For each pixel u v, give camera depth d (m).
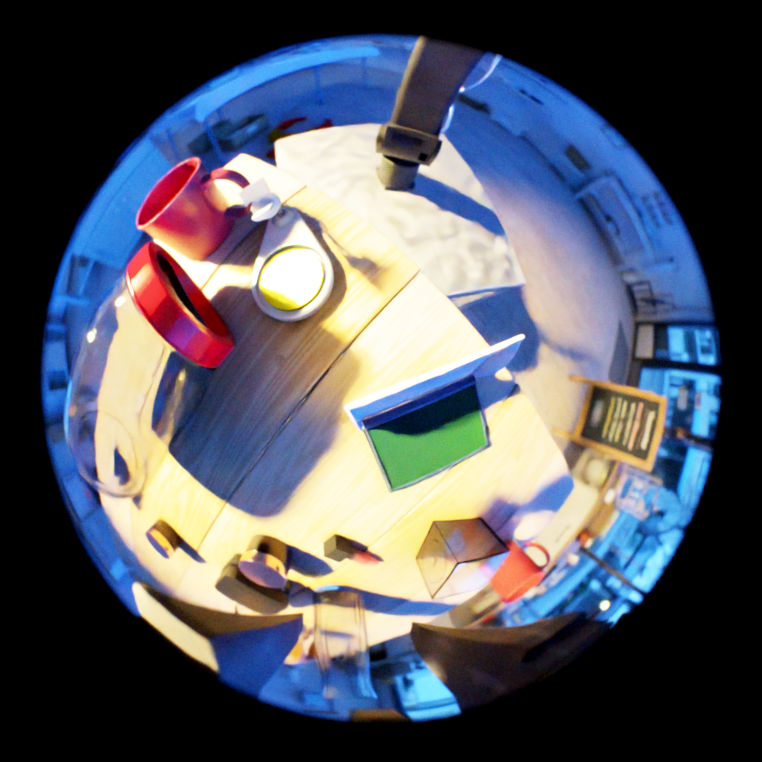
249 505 0.186
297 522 0.196
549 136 0.660
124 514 0.134
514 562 0.199
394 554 0.220
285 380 0.184
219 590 0.135
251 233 0.164
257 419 0.183
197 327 0.088
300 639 0.156
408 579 0.230
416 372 0.202
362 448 0.200
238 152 0.654
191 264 0.153
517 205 0.995
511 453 0.231
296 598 0.207
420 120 0.102
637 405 0.594
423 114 0.091
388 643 0.973
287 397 0.186
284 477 0.191
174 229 0.089
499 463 0.229
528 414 0.230
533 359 1.079
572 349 1.147
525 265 1.028
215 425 0.175
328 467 0.197
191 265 0.153
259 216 0.094
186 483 0.171
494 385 0.217
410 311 0.196
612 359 1.297
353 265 0.185
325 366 0.189
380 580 0.222
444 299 0.200
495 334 1.021
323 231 0.177
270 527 0.192
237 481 0.183
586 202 1.115
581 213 1.146
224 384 0.175
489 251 0.288
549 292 1.074
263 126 0.598
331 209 0.175
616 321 1.304
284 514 0.193
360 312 0.190
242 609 0.193
